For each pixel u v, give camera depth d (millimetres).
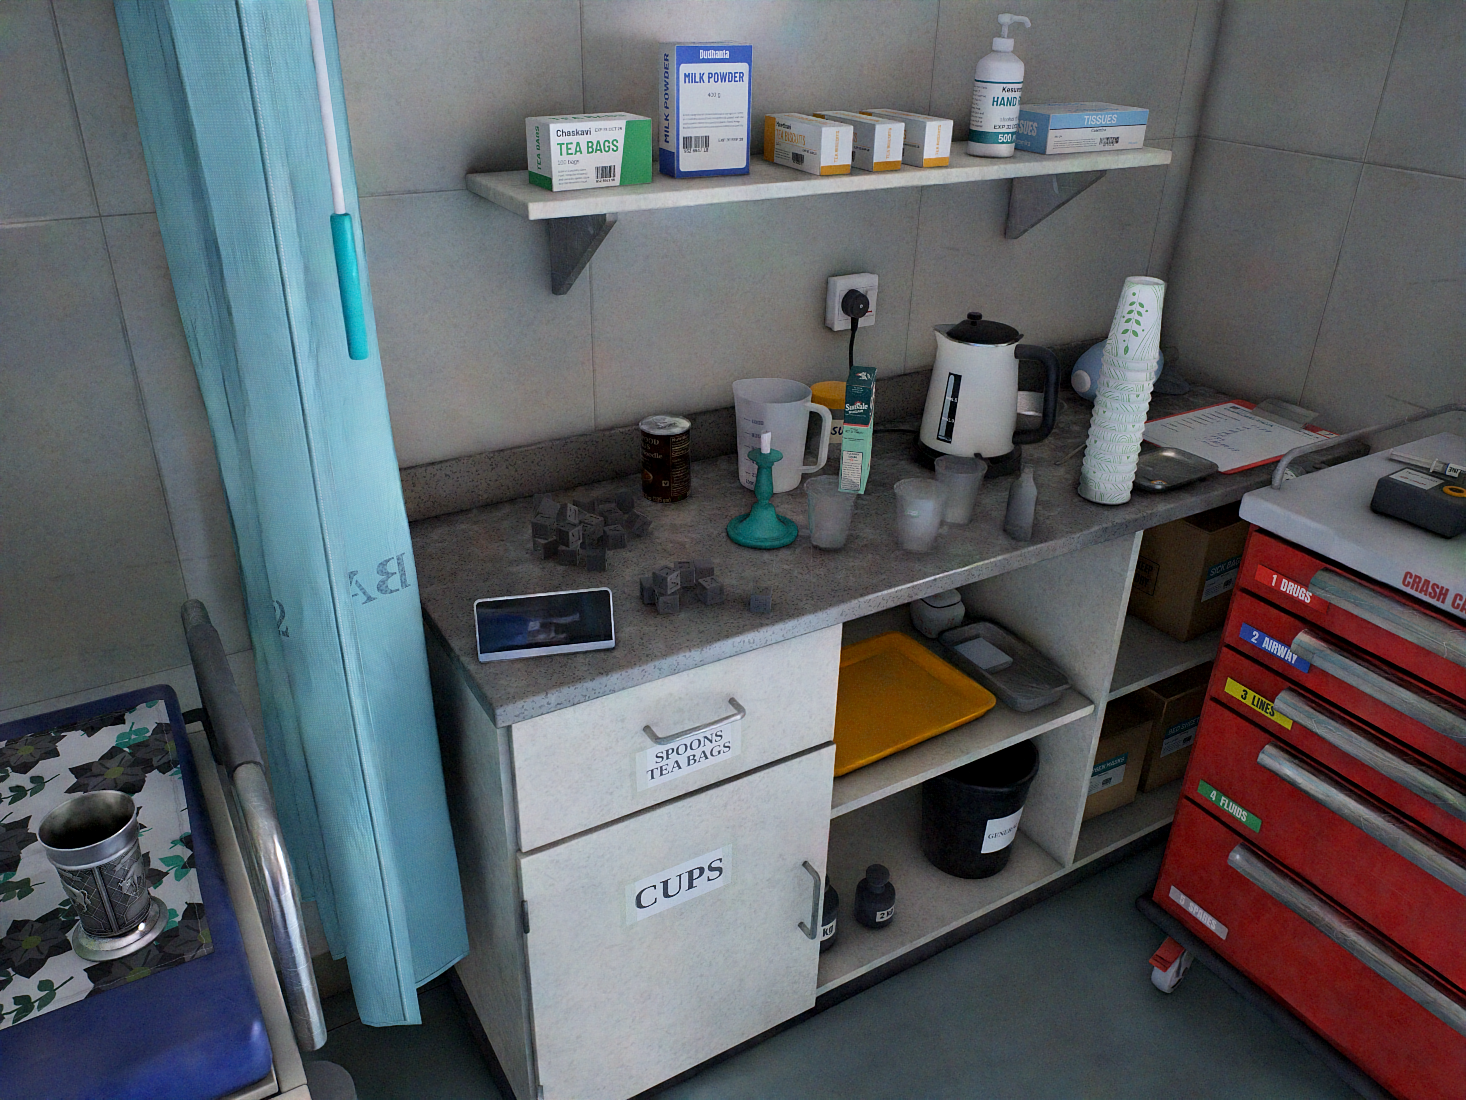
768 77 1625
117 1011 911
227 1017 909
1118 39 1937
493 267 1528
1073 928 2069
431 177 1438
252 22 932
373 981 1381
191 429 1411
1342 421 2010
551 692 1240
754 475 1708
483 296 1538
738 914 1584
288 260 1012
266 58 944
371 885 1321
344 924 1347
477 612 1267
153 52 1017
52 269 1264
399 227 1443
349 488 1193
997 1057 1819
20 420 1309
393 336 1496
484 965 1621
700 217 1660
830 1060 1807
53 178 1230
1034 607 1978
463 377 1571
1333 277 1966
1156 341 1603
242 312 1035
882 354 1951
